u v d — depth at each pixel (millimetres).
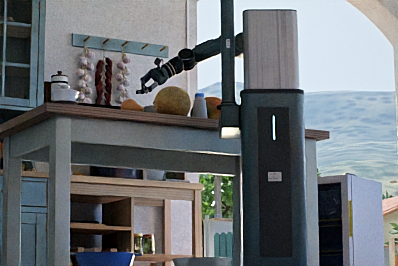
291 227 3545
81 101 6194
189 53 3902
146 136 3830
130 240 5799
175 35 6645
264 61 3662
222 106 3666
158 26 6591
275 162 3583
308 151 4189
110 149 4327
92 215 6153
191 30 6713
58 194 3605
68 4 6287
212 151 3967
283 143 3595
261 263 3524
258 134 3600
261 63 3661
